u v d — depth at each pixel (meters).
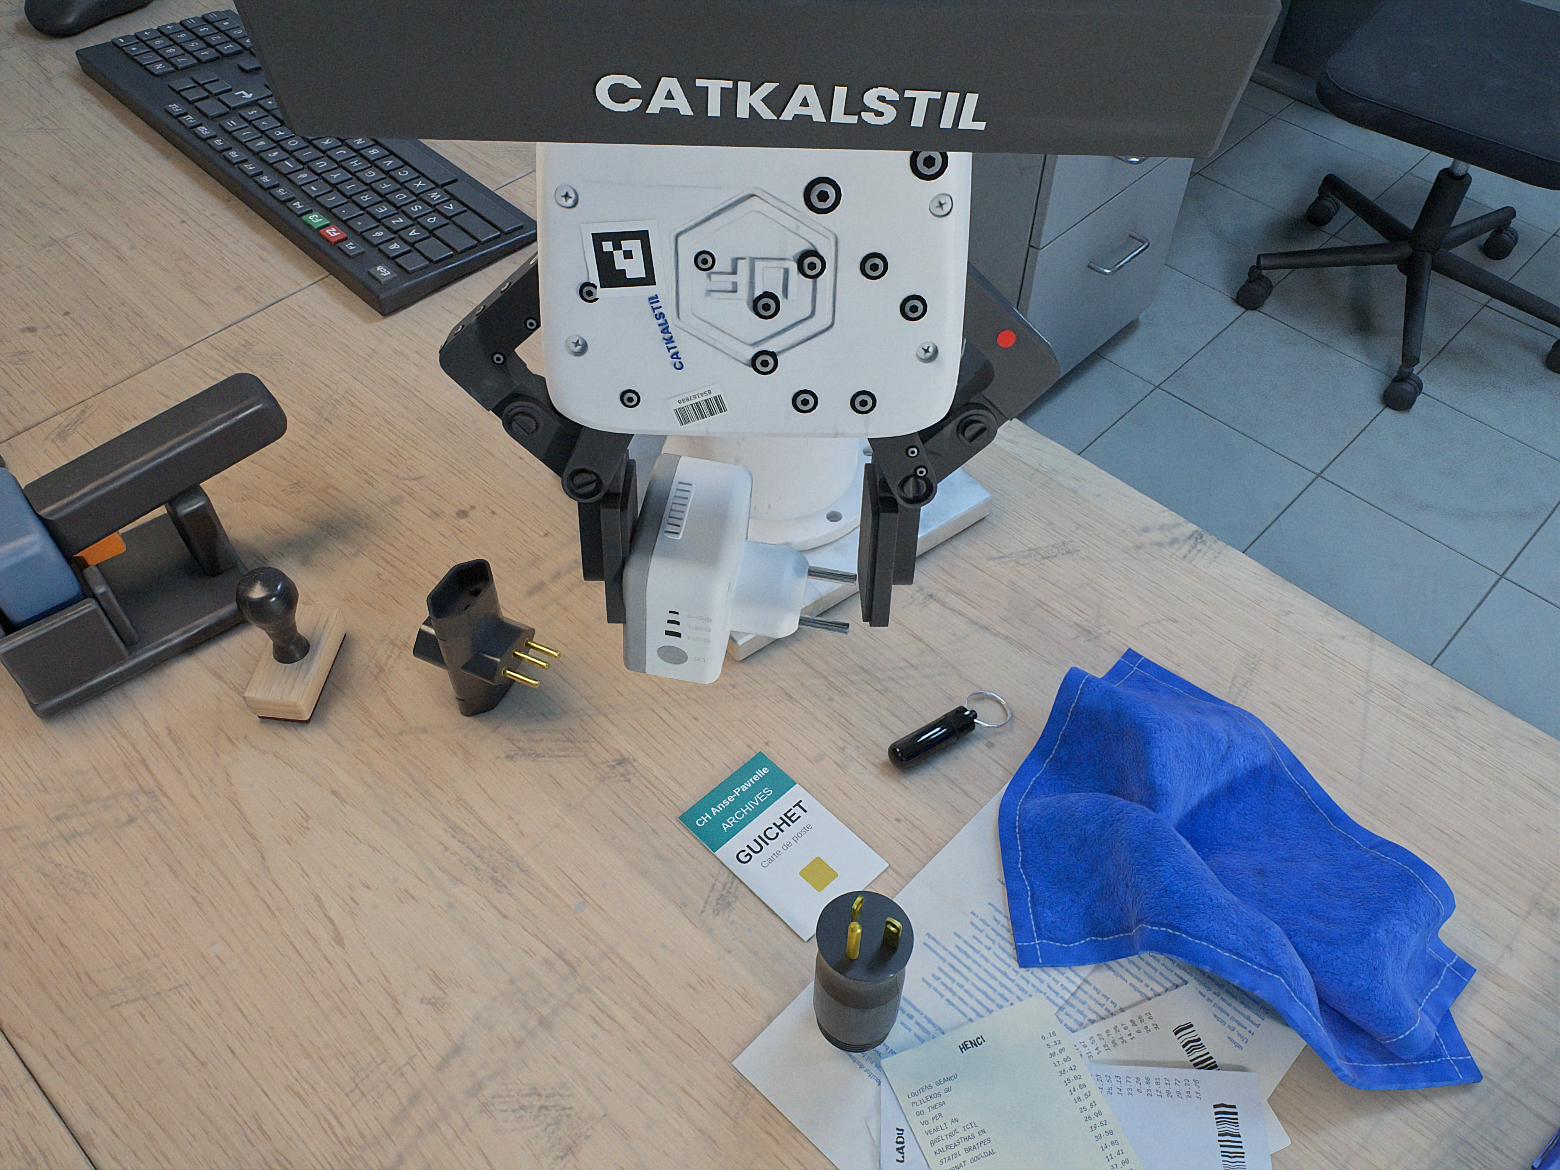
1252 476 2.062
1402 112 1.912
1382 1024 0.528
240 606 0.600
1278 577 0.709
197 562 0.685
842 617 0.687
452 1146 0.514
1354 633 0.685
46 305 0.846
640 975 0.560
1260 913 0.532
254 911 0.576
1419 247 2.232
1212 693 0.659
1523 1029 0.549
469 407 0.788
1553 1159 0.508
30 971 0.558
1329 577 1.928
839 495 0.704
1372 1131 0.522
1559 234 2.491
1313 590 1.912
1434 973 0.556
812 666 0.667
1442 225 2.190
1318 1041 0.507
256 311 0.846
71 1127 0.517
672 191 0.282
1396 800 0.620
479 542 0.718
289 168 0.914
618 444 0.334
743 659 0.669
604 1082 0.530
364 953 0.565
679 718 0.645
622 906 0.580
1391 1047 0.529
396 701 0.649
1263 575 0.710
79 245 0.887
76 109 0.998
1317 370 2.228
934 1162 0.510
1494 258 2.430
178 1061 0.534
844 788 0.621
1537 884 0.593
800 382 0.308
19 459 0.755
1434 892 0.554
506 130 0.169
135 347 0.820
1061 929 0.570
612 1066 0.535
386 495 0.740
